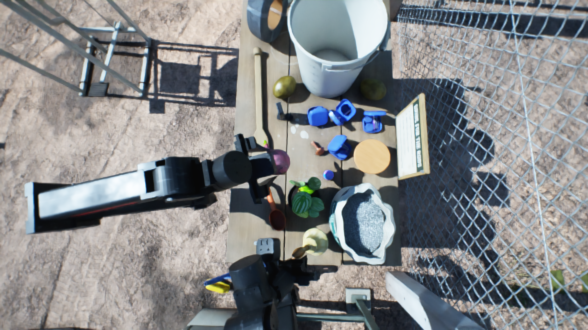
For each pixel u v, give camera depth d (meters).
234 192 0.774
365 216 0.615
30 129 1.559
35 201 0.359
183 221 1.451
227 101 1.569
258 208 0.765
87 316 1.373
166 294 1.386
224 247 1.423
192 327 1.155
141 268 1.411
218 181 0.375
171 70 1.609
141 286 1.395
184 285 1.392
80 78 1.610
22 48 1.654
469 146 1.497
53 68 1.625
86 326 1.365
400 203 1.448
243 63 0.846
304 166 0.784
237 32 1.648
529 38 1.608
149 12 1.684
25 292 1.400
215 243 1.427
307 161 0.786
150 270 1.409
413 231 1.421
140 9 1.688
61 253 1.431
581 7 1.639
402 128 0.715
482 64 1.583
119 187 0.353
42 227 0.360
